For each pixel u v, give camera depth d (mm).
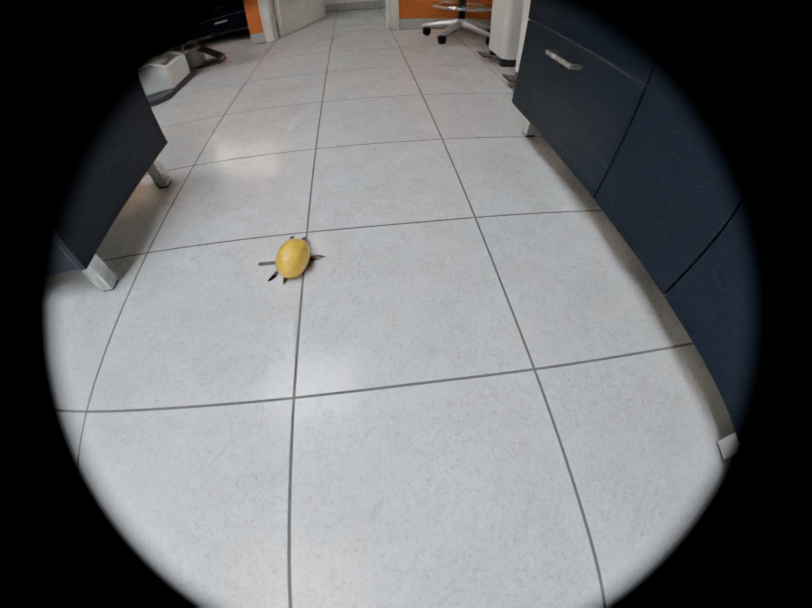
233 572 400
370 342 622
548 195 898
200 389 566
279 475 483
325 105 1289
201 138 1161
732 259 400
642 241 590
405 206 867
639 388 557
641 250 596
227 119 1255
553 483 472
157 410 540
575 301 675
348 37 2062
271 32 2071
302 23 2363
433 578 403
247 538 429
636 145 561
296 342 624
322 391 565
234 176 978
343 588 395
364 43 1933
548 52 728
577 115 723
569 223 826
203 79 1659
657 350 603
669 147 484
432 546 427
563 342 617
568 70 715
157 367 591
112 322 654
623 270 728
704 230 446
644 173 556
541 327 638
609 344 613
